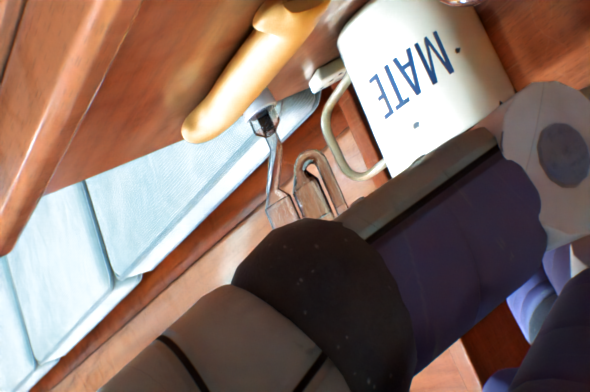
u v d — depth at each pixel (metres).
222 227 0.885
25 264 1.254
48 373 1.621
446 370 0.920
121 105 0.369
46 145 0.262
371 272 0.077
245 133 0.633
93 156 0.417
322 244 0.078
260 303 0.074
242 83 0.383
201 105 0.425
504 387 0.159
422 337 0.081
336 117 0.672
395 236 0.081
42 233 1.141
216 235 0.901
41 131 0.256
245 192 0.824
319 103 0.685
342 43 0.459
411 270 0.080
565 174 0.090
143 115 0.400
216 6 0.324
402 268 0.080
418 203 0.083
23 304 1.314
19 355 1.405
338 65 0.520
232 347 0.070
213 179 0.700
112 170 0.875
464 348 0.541
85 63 0.219
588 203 0.090
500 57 0.577
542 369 0.087
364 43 0.441
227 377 0.067
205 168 0.696
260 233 0.767
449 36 0.427
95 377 1.297
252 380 0.067
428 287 0.080
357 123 0.560
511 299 0.159
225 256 0.836
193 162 0.709
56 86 0.234
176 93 0.398
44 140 0.260
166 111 0.416
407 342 0.078
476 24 0.441
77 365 1.456
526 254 0.088
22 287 1.297
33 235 1.180
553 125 0.091
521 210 0.086
